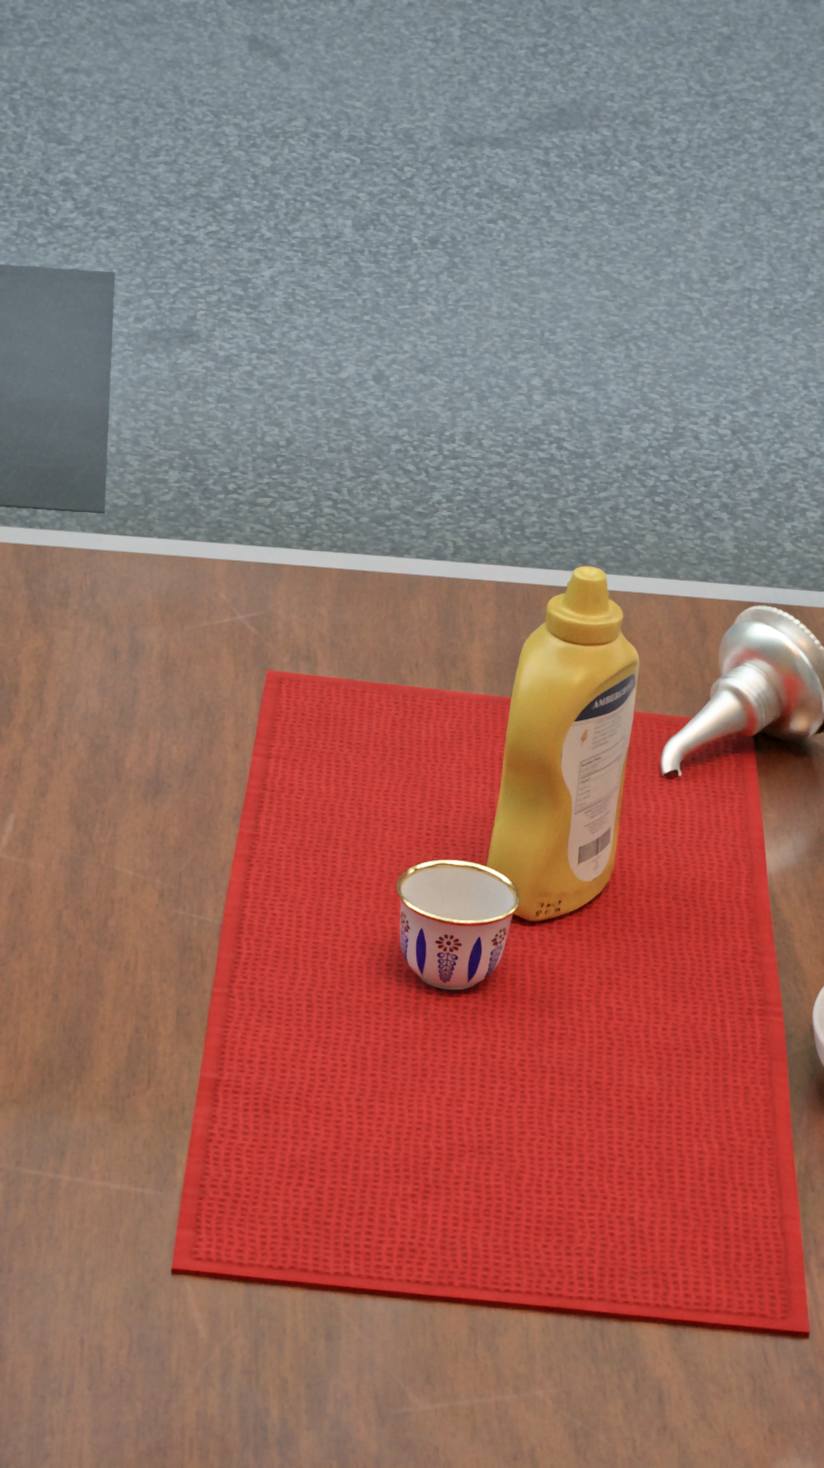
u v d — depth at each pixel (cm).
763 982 202.0
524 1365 169.7
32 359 535.5
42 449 507.0
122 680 226.6
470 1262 175.9
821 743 229.1
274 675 228.7
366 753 220.9
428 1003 196.4
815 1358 172.4
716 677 235.8
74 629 232.1
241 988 195.8
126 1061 188.9
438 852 211.1
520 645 236.9
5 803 211.4
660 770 222.9
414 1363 168.9
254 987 196.0
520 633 238.4
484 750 222.8
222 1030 191.9
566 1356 170.6
